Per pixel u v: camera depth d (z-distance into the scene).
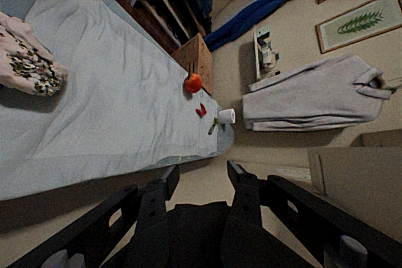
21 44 0.098
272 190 0.066
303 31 0.877
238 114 1.099
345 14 0.743
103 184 0.378
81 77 0.151
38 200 0.265
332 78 0.628
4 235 0.163
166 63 0.298
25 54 0.100
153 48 0.262
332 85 0.624
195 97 0.428
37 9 0.123
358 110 0.539
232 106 1.153
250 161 0.966
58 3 0.136
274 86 0.770
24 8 0.117
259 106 0.830
